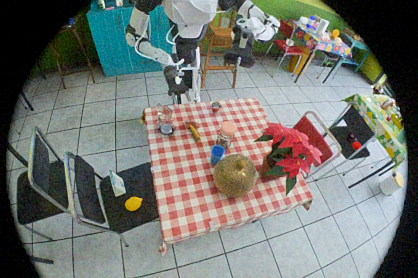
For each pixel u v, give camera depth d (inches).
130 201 39.14
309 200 36.35
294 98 101.25
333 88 115.64
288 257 56.38
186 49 41.58
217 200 32.73
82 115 75.73
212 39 75.00
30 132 67.80
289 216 63.86
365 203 70.75
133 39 36.26
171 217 30.16
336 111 101.59
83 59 91.34
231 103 46.89
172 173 34.38
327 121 95.02
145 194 43.26
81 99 80.68
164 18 73.69
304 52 103.11
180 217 30.35
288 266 54.89
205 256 53.90
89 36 81.86
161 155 36.12
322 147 43.13
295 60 109.46
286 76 113.03
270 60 121.54
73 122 73.19
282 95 100.97
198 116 42.96
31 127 69.16
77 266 47.15
